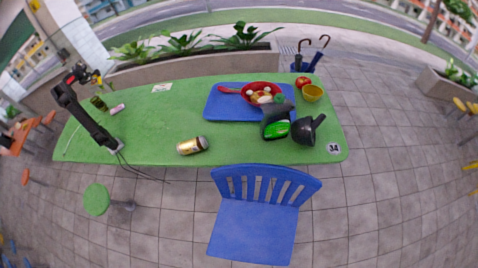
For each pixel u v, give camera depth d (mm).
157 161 698
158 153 718
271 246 730
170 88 940
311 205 1204
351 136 1472
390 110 1588
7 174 1703
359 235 1007
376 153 1351
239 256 714
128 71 1616
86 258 985
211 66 1660
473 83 993
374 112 1591
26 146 2021
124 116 868
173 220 1232
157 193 1364
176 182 1405
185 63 1600
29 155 1853
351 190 1217
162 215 1258
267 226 789
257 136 715
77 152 777
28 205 1293
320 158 638
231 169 580
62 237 1089
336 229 1072
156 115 837
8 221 1031
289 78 890
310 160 639
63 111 2288
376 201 1128
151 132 782
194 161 683
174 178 1426
